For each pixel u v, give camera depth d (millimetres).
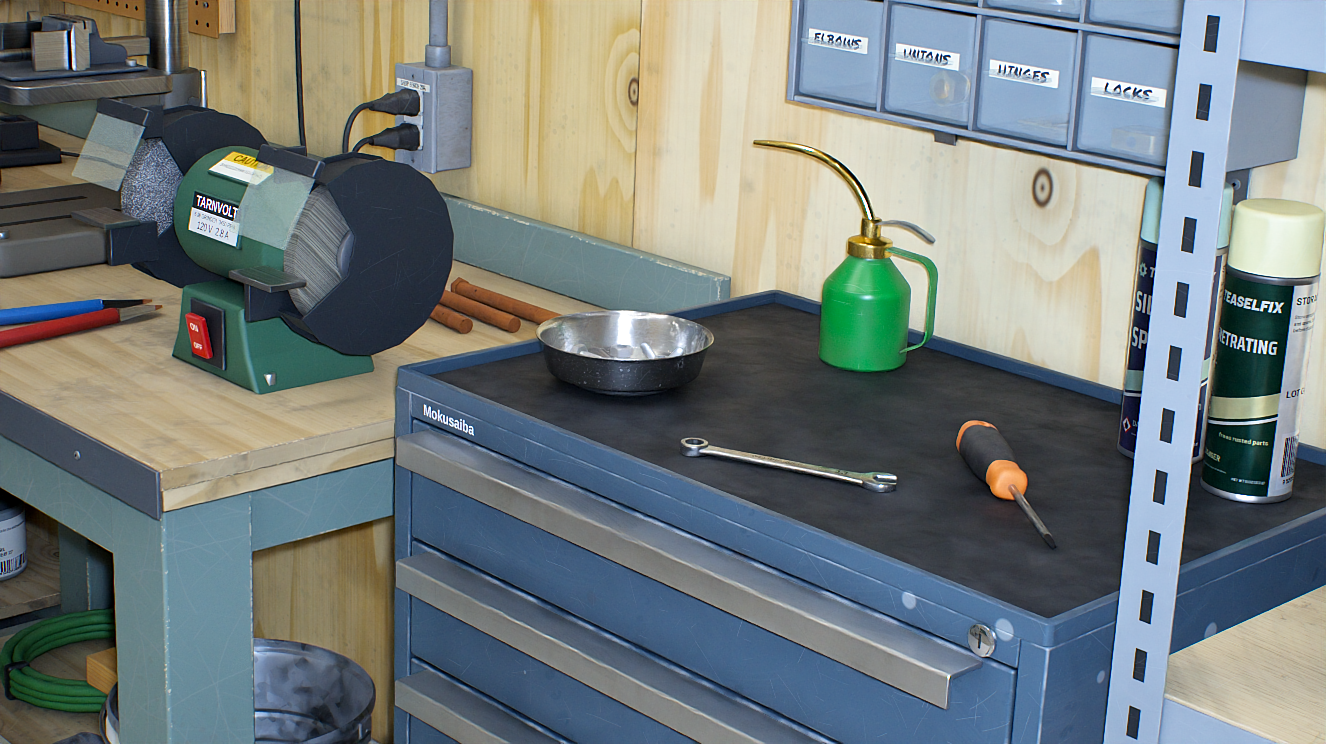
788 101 2055
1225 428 1574
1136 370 1649
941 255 1947
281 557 2880
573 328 1847
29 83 2279
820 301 2068
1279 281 1529
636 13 2192
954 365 1896
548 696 1706
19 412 1882
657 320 1858
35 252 2289
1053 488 1592
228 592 1860
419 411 1770
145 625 1849
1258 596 1494
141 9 2842
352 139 2597
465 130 2413
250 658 1894
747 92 2093
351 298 1864
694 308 2009
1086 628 1347
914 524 1506
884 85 1757
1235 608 1475
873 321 1848
